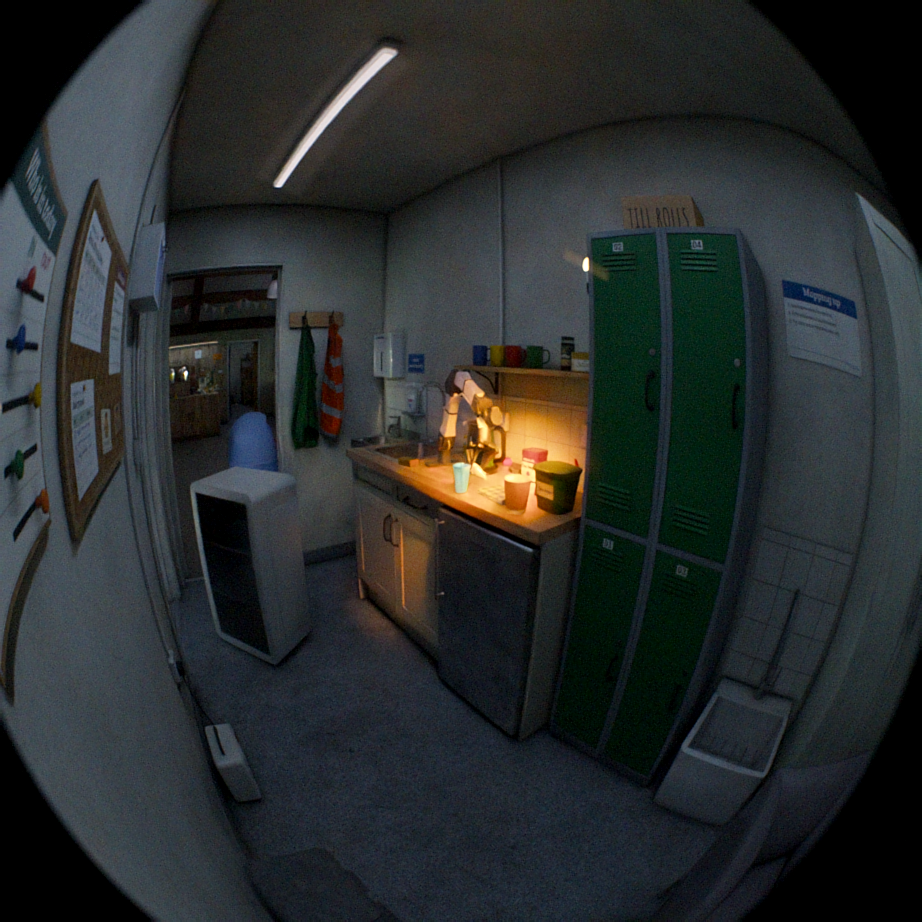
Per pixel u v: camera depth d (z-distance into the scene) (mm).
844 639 555
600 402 1309
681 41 531
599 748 1357
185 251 2208
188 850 278
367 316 3212
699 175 1154
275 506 1968
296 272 2792
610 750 1309
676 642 1102
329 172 2183
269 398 11894
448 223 2528
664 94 990
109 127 211
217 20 401
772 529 1134
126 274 807
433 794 1284
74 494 394
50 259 186
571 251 1813
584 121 1477
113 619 542
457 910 704
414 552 2118
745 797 654
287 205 2621
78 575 377
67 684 188
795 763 450
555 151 1750
